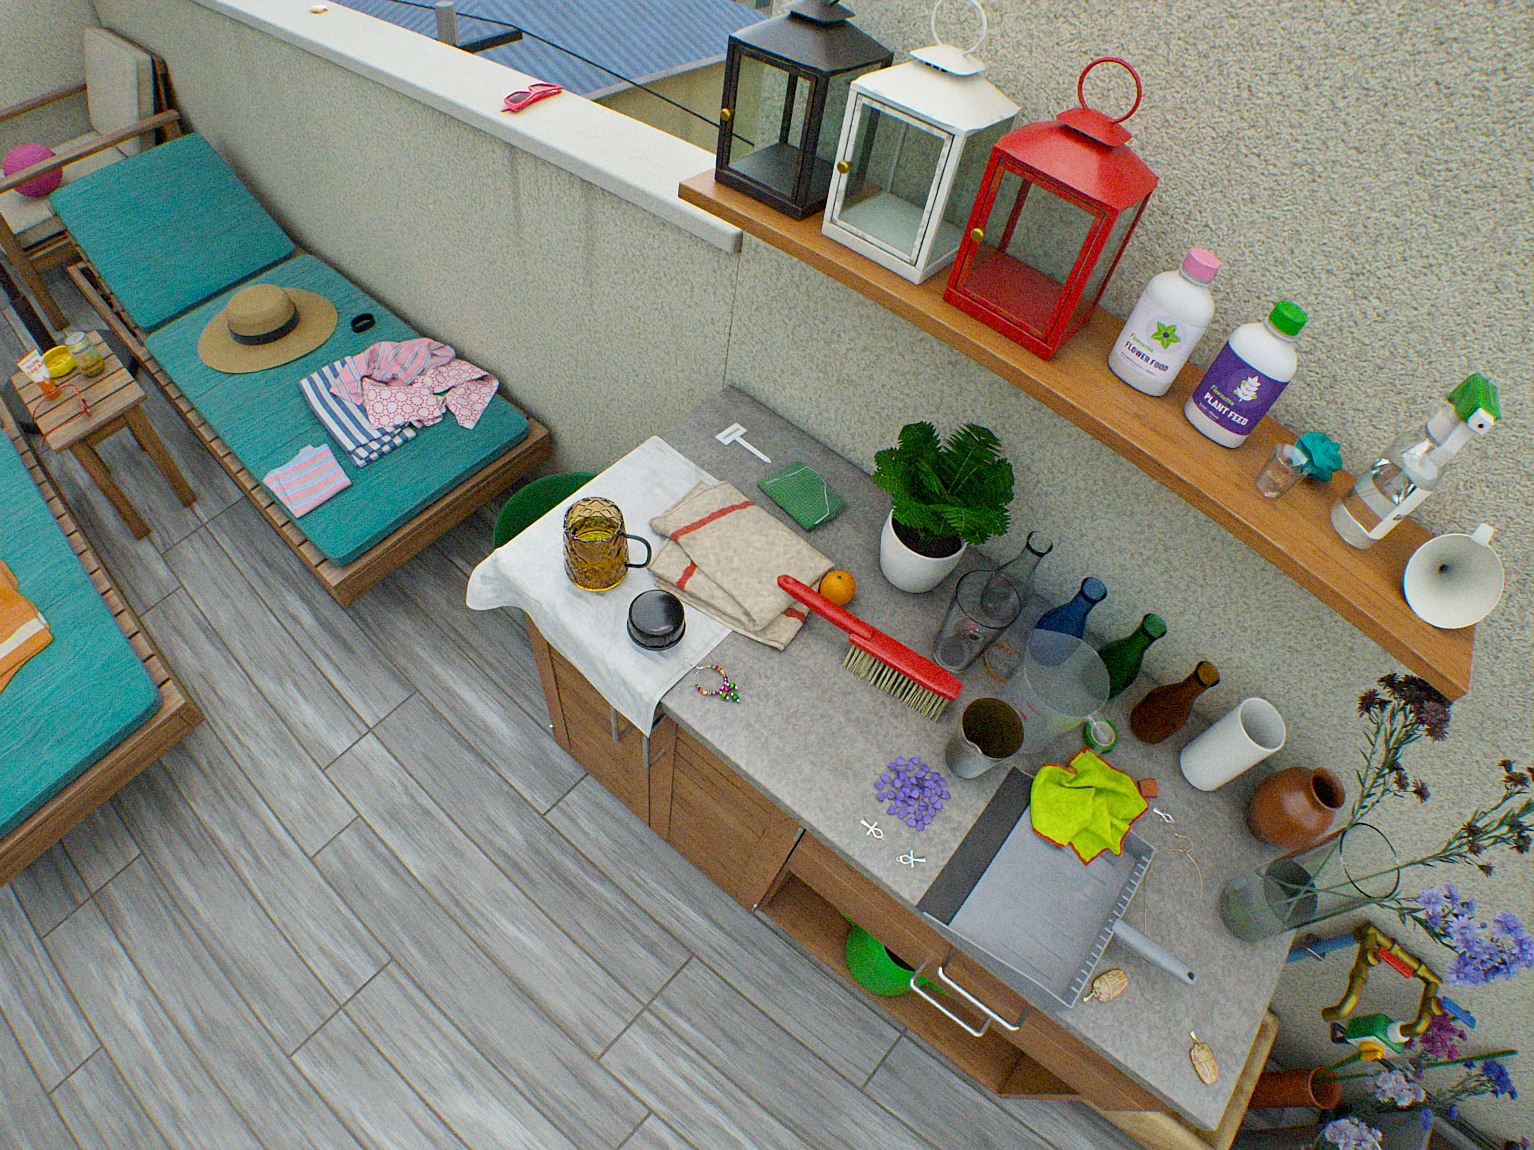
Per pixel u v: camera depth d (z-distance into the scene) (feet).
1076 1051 3.036
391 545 5.409
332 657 5.983
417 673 6.020
